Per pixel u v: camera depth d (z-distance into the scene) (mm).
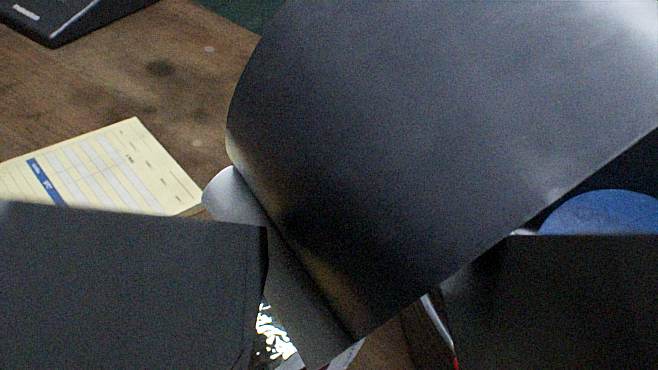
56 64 649
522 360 64
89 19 691
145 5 766
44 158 524
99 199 499
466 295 93
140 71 665
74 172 517
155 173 533
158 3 787
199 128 608
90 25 697
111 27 724
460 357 95
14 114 578
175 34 736
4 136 553
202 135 601
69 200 493
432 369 401
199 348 61
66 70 644
